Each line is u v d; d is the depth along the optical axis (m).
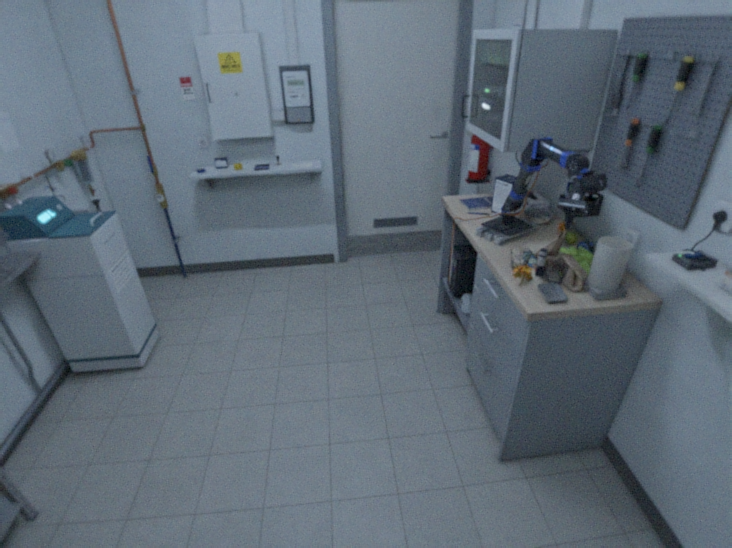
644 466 1.681
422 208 3.599
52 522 1.714
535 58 1.666
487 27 2.846
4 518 1.588
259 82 2.777
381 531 1.673
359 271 3.533
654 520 1.623
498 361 1.864
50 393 2.348
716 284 1.159
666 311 1.517
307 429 2.131
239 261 3.578
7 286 2.096
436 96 3.135
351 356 2.609
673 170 1.407
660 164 1.464
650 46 1.452
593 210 1.863
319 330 2.847
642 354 1.661
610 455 1.901
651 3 1.449
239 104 2.835
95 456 2.005
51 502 1.794
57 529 1.688
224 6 2.581
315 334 2.810
